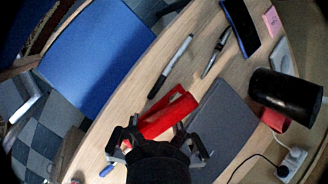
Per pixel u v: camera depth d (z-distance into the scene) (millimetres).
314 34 584
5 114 508
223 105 334
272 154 535
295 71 492
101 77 528
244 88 382
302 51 635
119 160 183
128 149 299
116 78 550
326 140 337
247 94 391
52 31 722
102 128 275
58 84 470
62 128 924
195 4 269
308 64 575
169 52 281
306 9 684
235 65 348
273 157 523
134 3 876
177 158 192
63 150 666
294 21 759
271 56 378
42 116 839
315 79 510
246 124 391
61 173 517
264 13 338
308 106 216
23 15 146
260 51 370
